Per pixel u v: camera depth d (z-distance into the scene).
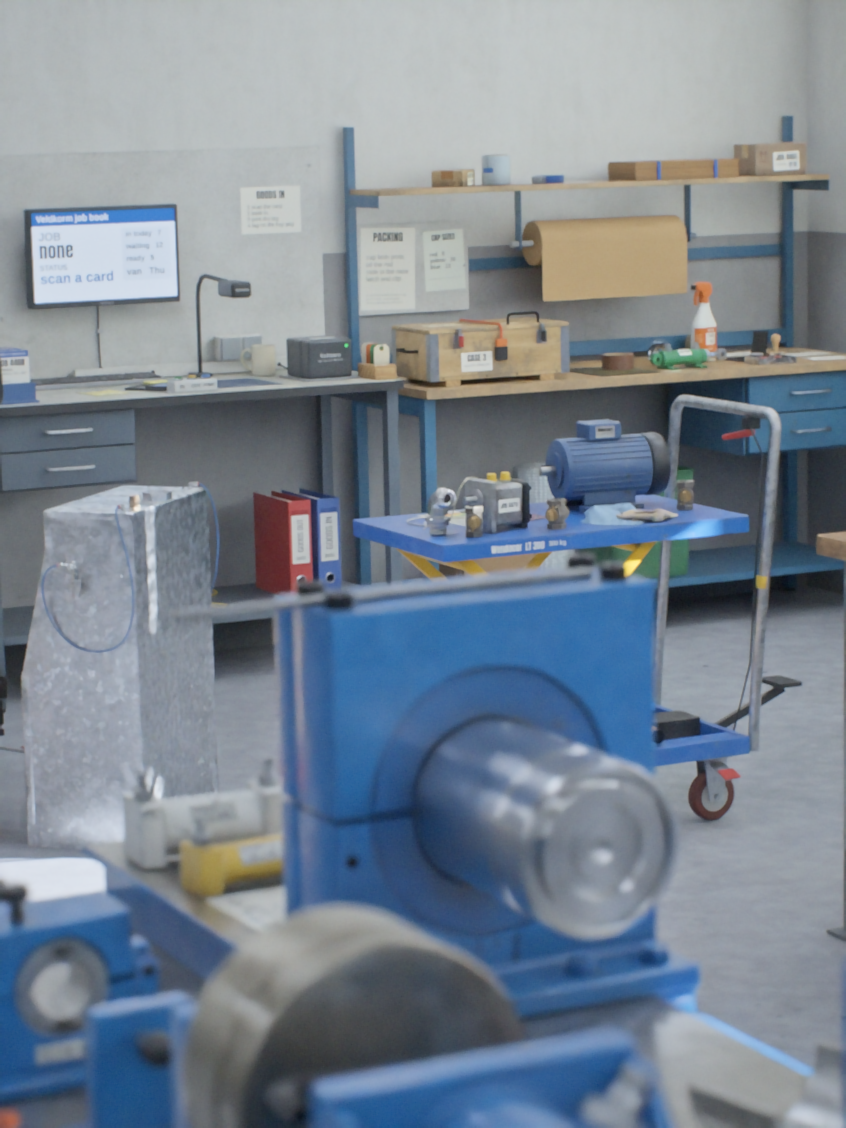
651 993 2.512
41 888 6.608
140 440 9.244
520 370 9.197
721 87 10.023
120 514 6.767
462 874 2.424
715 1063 2.333
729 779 6.997
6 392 8.444
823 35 10.060
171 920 2.877
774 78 10.114
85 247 8.940
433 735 2.466
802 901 6.361
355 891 2.447
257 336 9.280
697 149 10.014
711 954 5.983
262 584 9.290
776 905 6.335
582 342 9.867
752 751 7.831
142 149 9.114
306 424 9.496
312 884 2.489
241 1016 1.744
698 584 10.255
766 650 9.256
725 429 9.693
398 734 2.451
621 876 2.343
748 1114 2.038
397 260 9.535
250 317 9.321
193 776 7.148
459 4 9.535
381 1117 1.601
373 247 9.490
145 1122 2.162
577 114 9.787
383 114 9.467
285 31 9.275
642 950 2.538
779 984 5.770
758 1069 2.317
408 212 9.556
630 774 2.331
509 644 2.481
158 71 9.103
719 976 5.832
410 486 9.697
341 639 2.409
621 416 10.024
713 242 10.094
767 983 5.779
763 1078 2.295
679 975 2.522
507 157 9.440
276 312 9.359
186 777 7.107
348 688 2.418
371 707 2.430
